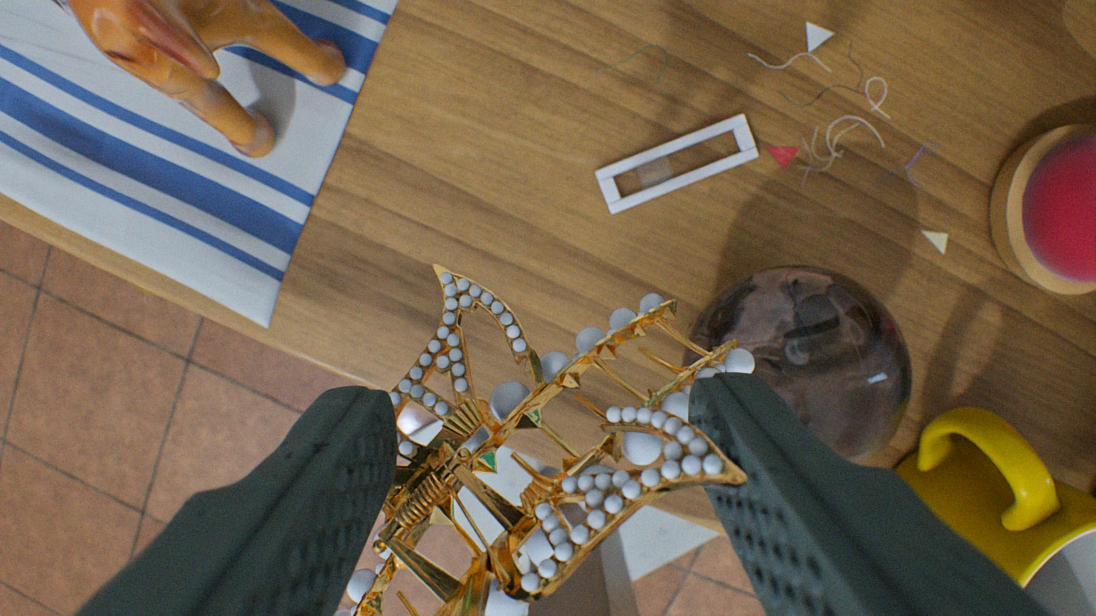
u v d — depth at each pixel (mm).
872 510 56
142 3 163
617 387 271
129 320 1034
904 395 179
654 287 265
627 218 261
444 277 124
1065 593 227
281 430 1056
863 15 249
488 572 90
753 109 255
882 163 257
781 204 260
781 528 60
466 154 259
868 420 173
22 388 1054
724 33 251
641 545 1060
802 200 259
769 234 262
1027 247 242
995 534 201
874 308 183
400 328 269
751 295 192
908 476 259
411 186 261
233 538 55
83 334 1038
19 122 257
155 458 1067
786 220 261
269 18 209
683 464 78
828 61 252
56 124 258
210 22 185
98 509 1083
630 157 253
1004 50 249
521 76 254
